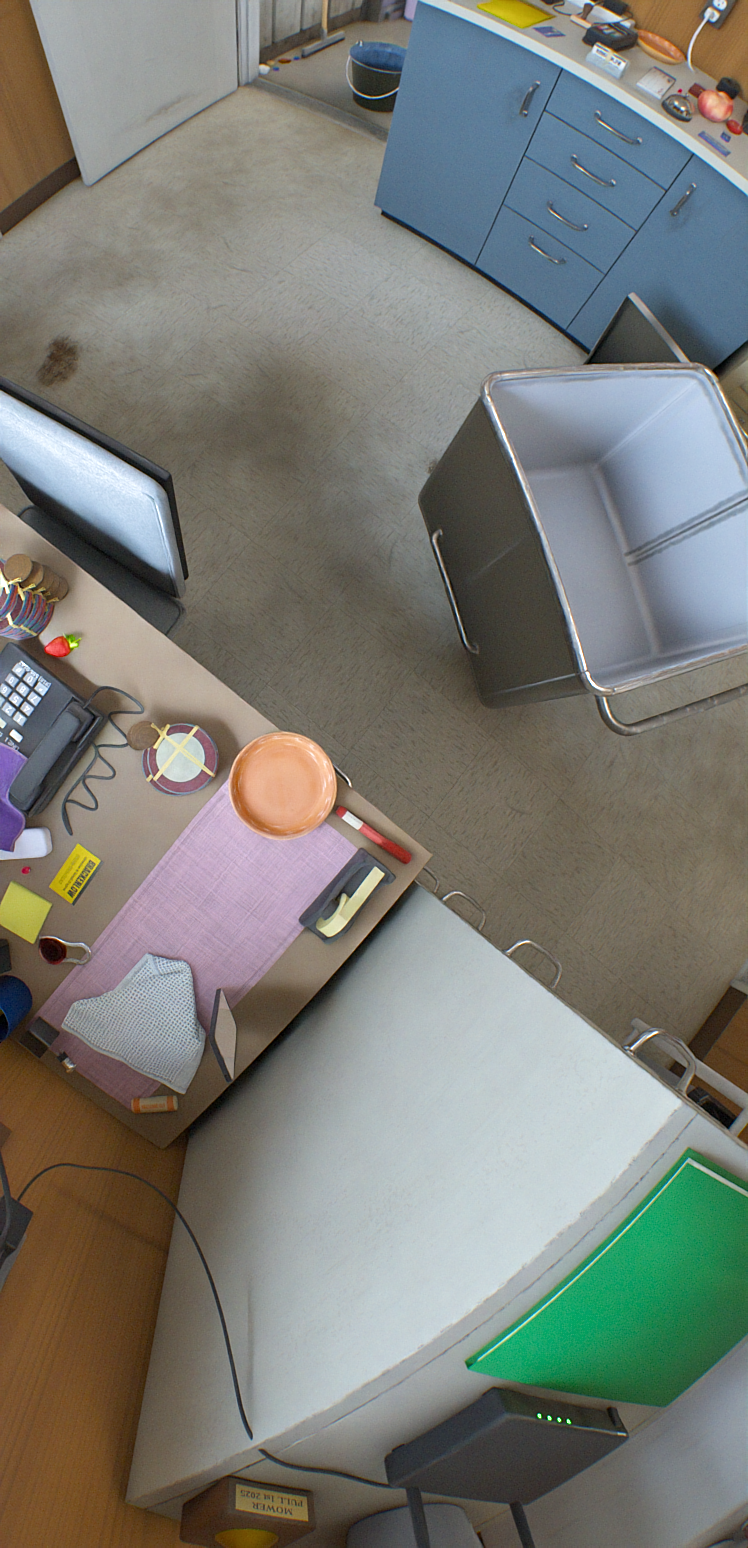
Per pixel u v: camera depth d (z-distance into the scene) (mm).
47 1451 274
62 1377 361
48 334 1642
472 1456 218
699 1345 246
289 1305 380
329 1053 735
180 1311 475
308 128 1685
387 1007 702
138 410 1629
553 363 1640
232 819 847
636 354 1123
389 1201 412
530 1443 218
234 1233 543
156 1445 301
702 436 1027
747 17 525
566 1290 251
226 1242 538
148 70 1342
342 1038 739
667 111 720
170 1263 580
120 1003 805
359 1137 526
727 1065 1353
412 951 762
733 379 1194
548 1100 365
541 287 1463
